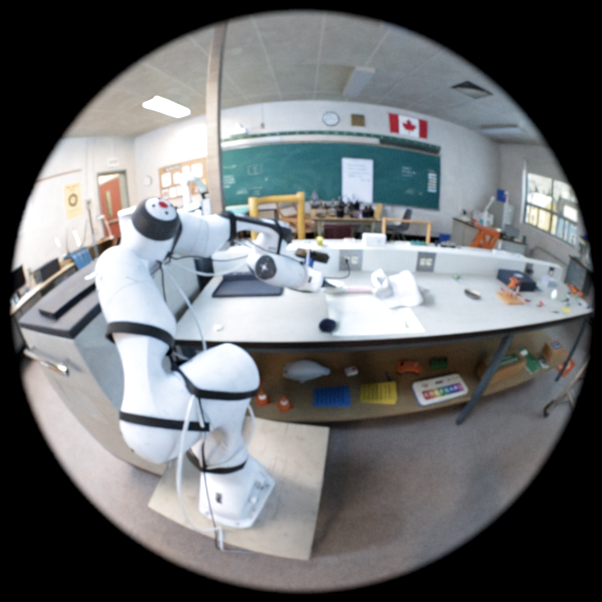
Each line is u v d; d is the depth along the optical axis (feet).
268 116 11.663
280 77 7.491
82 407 1.723
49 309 1.248
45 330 1.128
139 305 0.949
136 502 2.105
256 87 8.462
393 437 3.629
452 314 2.632
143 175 13.027
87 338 1.312
